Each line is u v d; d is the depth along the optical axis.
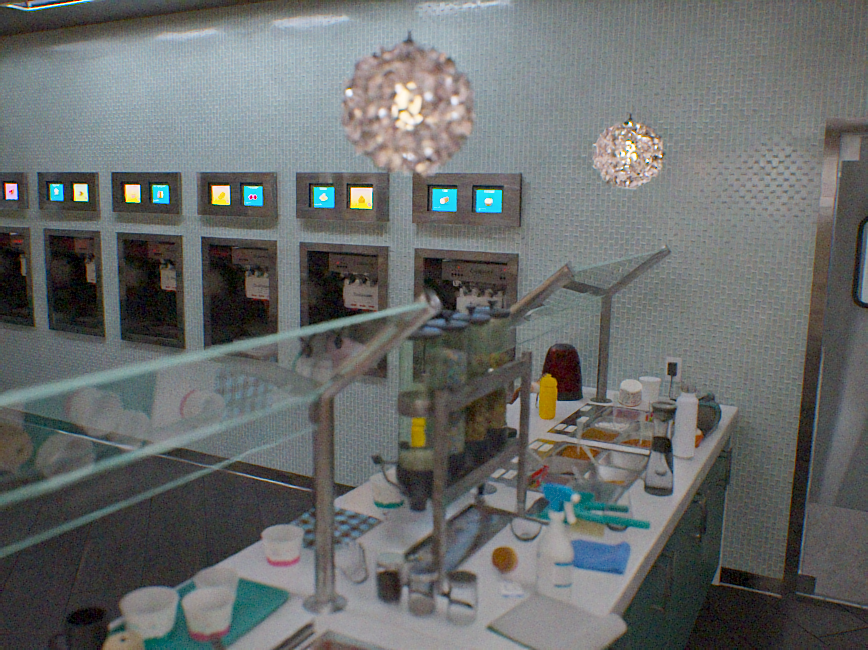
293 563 2.028
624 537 2.232
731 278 3.612
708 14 3.506
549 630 1.718
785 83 3.400
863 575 3.570
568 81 3.840
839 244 3.444
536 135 3.953
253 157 4.793
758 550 3.714
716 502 3.477
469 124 1.552
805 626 3.436
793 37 3.361
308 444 4.887
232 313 5.294
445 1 4.082
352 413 4.702
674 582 2.717
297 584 1.927
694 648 3.260
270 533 2.077
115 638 1.536
